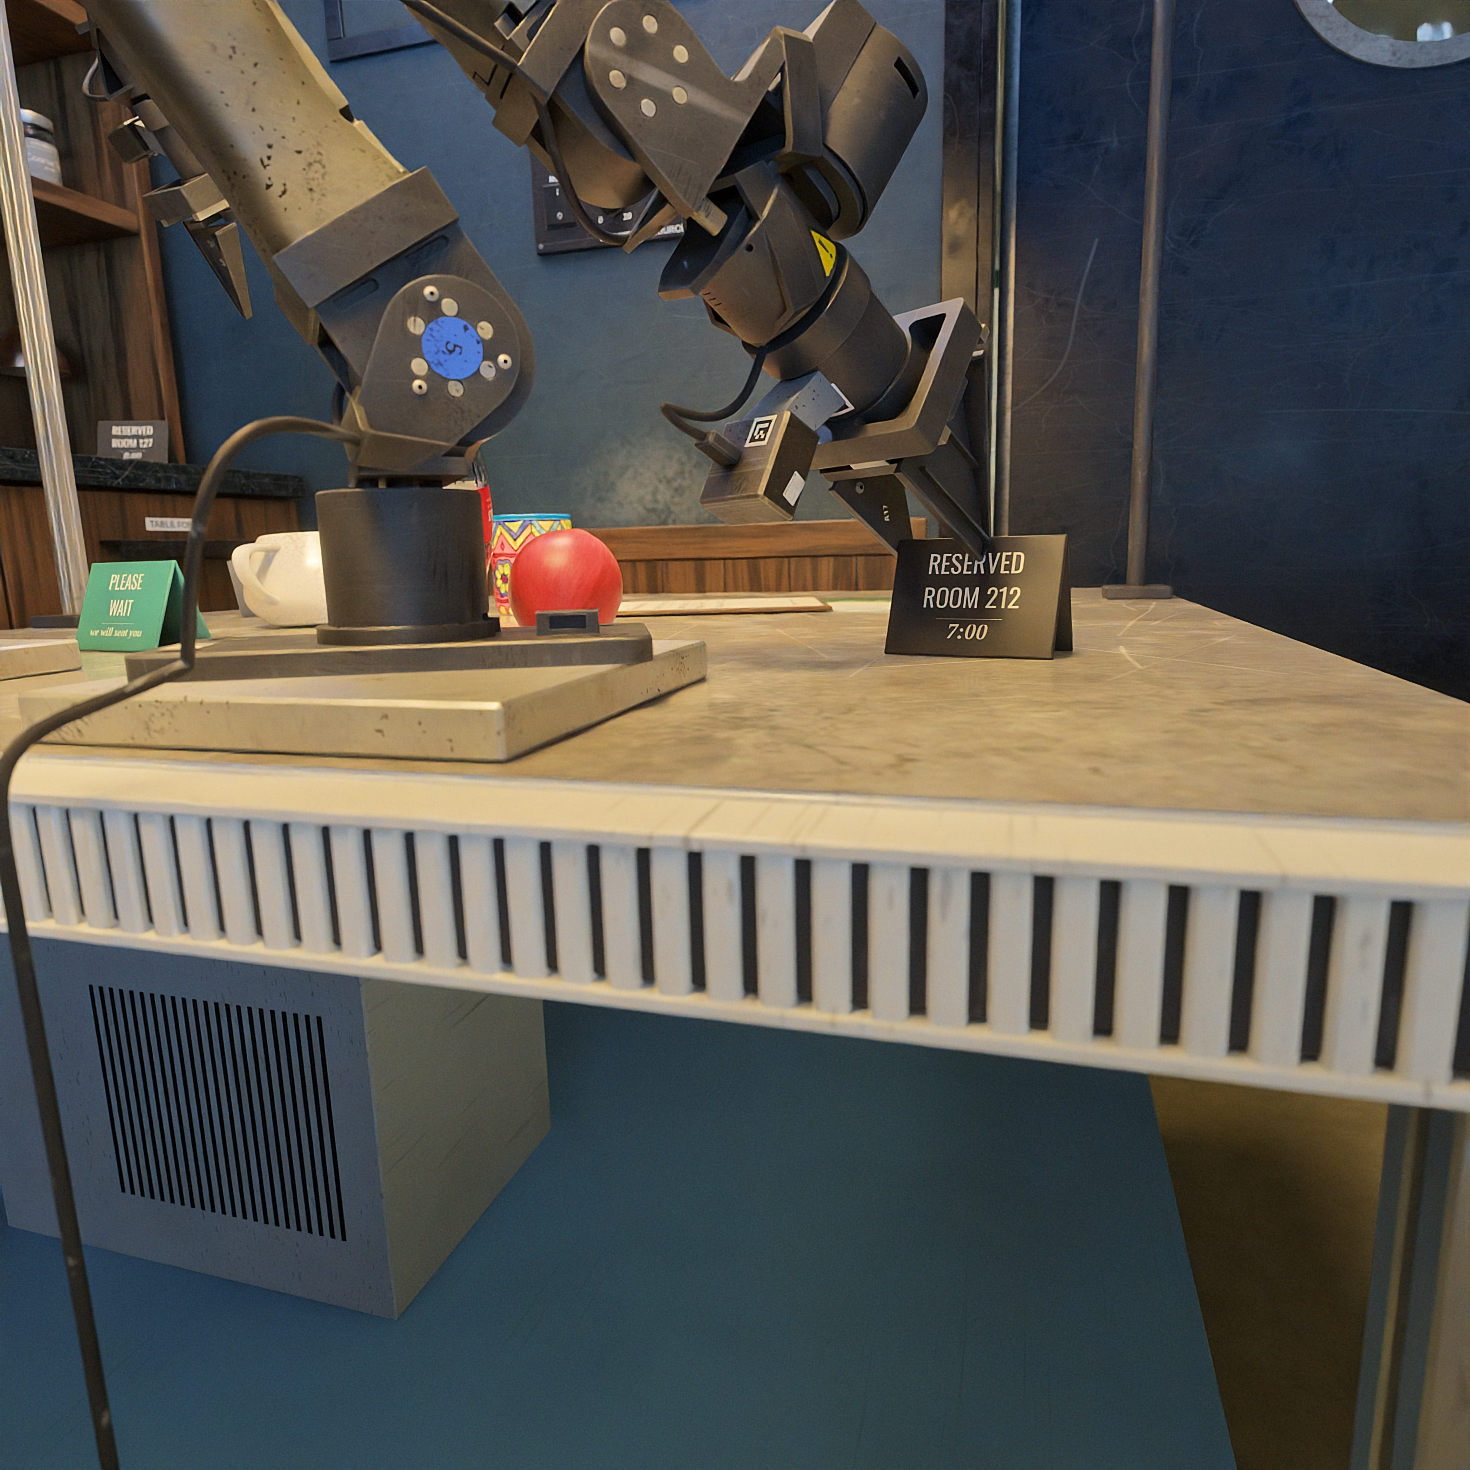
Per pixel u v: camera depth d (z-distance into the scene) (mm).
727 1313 701
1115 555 1341
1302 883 177
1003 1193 822
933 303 1272
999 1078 999
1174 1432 598
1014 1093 971
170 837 262
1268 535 1284
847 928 207
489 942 234
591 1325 694
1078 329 1302
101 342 1574
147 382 1564
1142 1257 745
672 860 215
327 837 246
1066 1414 613
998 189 5281
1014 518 1368
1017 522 1368
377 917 246
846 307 412
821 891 206
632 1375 651
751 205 380
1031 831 207
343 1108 679
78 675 530
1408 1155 243
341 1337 689
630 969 224
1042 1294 711
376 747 284
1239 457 1277
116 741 313
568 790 254
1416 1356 233
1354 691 359
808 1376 646
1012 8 1257
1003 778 241
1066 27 1242
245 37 307
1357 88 1170
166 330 1563
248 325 1561
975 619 499
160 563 660
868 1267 742
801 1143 899
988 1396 627
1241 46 1195
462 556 361
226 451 258
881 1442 597
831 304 408
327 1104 682
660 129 353
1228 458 1281
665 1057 1058
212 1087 713
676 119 355
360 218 323
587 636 362
